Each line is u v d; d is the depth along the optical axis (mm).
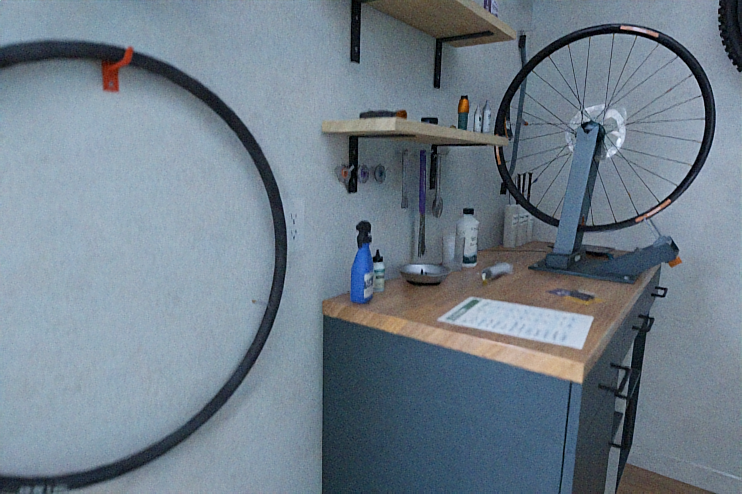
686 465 1912
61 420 699
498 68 1835
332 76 1082
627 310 1158
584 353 825
